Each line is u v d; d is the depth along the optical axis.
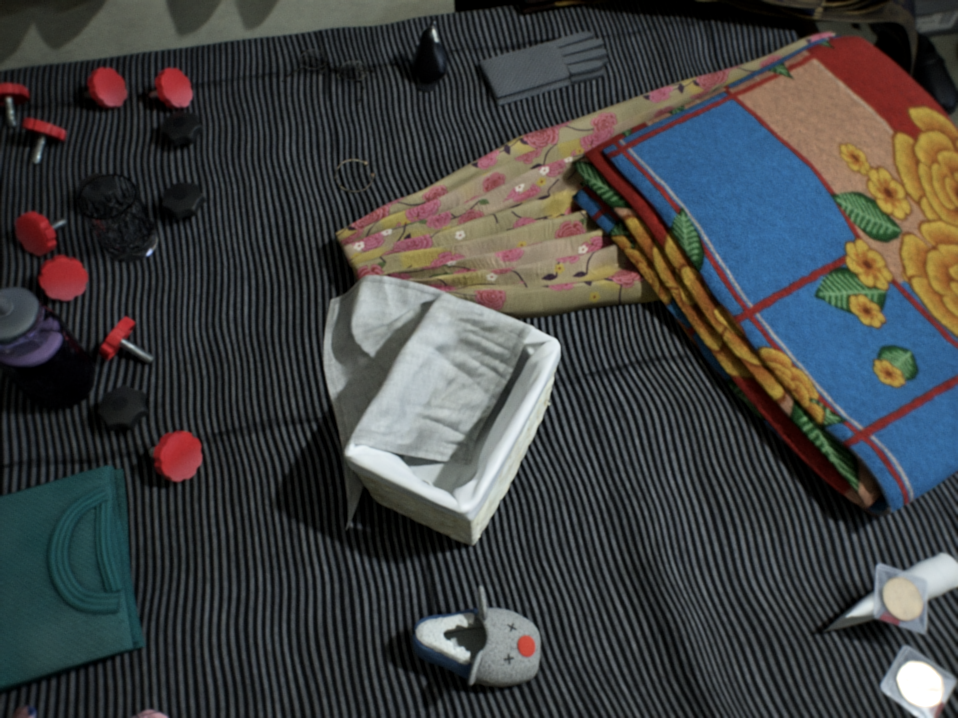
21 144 1.391
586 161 1.275
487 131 1.394
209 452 1.134
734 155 1.219
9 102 1.397
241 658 1.011
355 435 0.983
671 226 1.186
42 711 0.986
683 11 1.518
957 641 1.011
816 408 1.085
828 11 1.476
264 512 1.095
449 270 1.223
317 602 1.041
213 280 1.263
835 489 1.101
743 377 1.142
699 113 1.275
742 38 1.488
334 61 1.473
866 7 1.480
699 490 1.102
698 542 1.069
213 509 1.097
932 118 1.265
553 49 1.454
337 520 1.089
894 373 1.103
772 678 0.993
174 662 1.010
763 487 1.103
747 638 1.015
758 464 1.118
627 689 0.989
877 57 1.324
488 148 1.377
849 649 1.008
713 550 1.065
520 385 1.068
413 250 1.212
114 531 1.042
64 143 1.391
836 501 1.094
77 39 1.549
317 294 1.249
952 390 1.076
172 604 1.041
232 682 0.998
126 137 1.396
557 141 1.341
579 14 1.518
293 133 1.396
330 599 1.042
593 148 1.270
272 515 1.093
